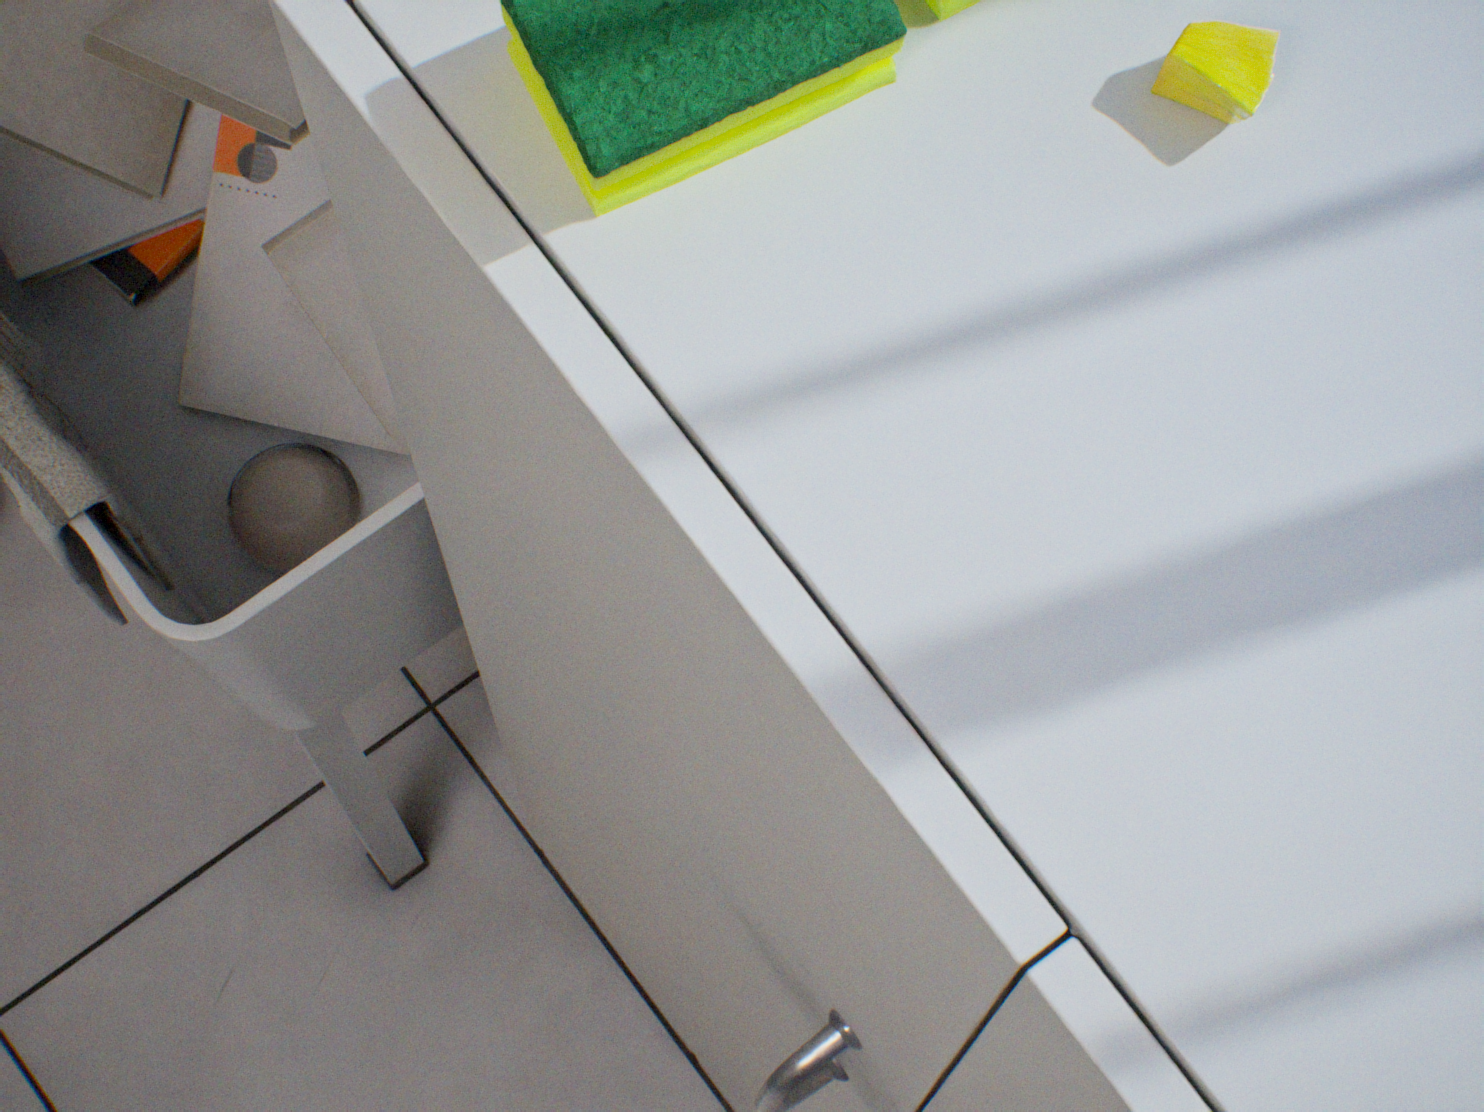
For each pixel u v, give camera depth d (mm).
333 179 1036
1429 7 913
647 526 918
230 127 1782
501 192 902
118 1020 2286
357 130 927
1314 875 841
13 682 2356
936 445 874
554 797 1866
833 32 862
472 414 1102
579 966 2301
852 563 864
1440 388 880
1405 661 858
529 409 977
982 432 875
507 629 1475
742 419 875
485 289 905
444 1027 2287
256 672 1600
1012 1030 914
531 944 2305
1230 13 912
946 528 867
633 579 1011
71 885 2314
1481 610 862
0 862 2318
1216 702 854
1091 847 842
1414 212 895
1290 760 850
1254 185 897
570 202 893
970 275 888
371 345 1774
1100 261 890
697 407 876
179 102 1814
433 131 902
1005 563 864
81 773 2337
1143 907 838
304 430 1824
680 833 1373
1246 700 854
